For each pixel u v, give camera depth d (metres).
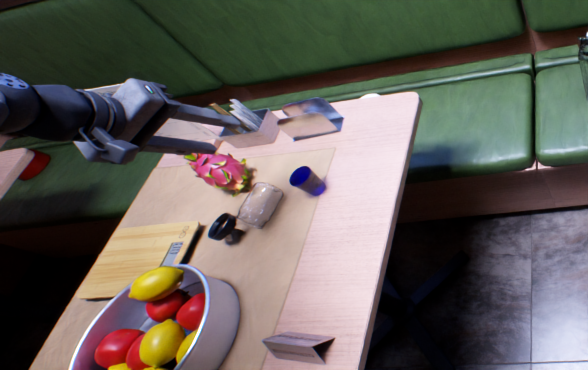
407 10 1.259
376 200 0.820
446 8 1.253
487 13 1.266
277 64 1.429
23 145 1.732
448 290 1.483
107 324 0.727
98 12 1.277
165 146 0.661
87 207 1.438
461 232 1.597
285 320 0.721
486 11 1.260
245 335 0.721
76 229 1.619
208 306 0.681
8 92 0.460
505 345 1.342
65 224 1.492
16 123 0.471
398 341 1.421
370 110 0.964
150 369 0.672
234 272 0.798
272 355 0.692
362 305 0.706
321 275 0.755
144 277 0.692
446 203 1.463
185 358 0.639
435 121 1.303
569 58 1.339
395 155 0.873
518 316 1.383
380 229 0.781
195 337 0.653
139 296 0.686
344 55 1.396
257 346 0.705
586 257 1.443
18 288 1.822
